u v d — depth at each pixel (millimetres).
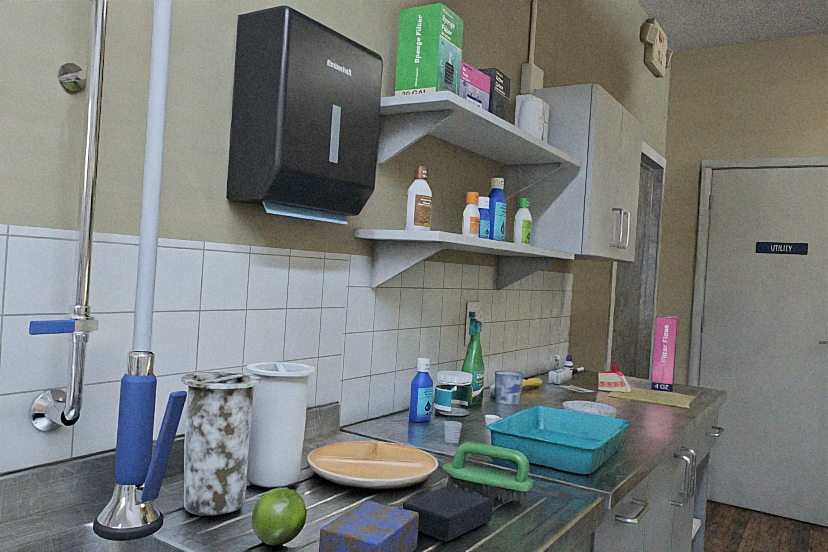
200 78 1129
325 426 1434
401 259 1523
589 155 2125
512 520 1014
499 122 1597
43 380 927
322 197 1251
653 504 1576
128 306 1033
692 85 4037
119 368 1025
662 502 1665
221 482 947
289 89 1128
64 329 859
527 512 1058
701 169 3992
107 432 1014
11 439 895
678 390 2353
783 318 3731
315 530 933
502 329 2212
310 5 1348
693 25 3676
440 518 921
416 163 1716
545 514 1054
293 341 1354
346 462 1196
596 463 1279
